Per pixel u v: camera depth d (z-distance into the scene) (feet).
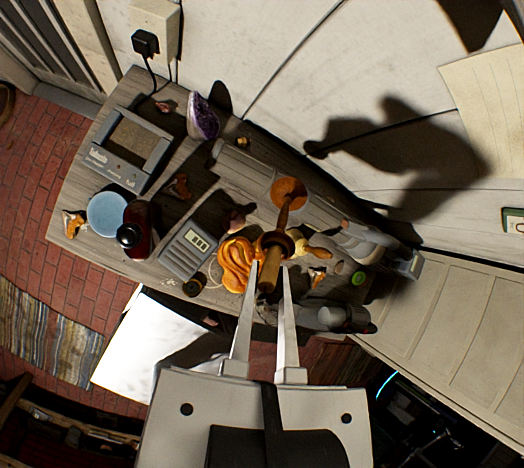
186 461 0.180
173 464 0.172
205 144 1.400
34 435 2.239
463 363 1.095
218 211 1.518
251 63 0.844
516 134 0.354
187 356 2.159
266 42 0.678
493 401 0.699
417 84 0.525
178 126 1.307
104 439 2.883
